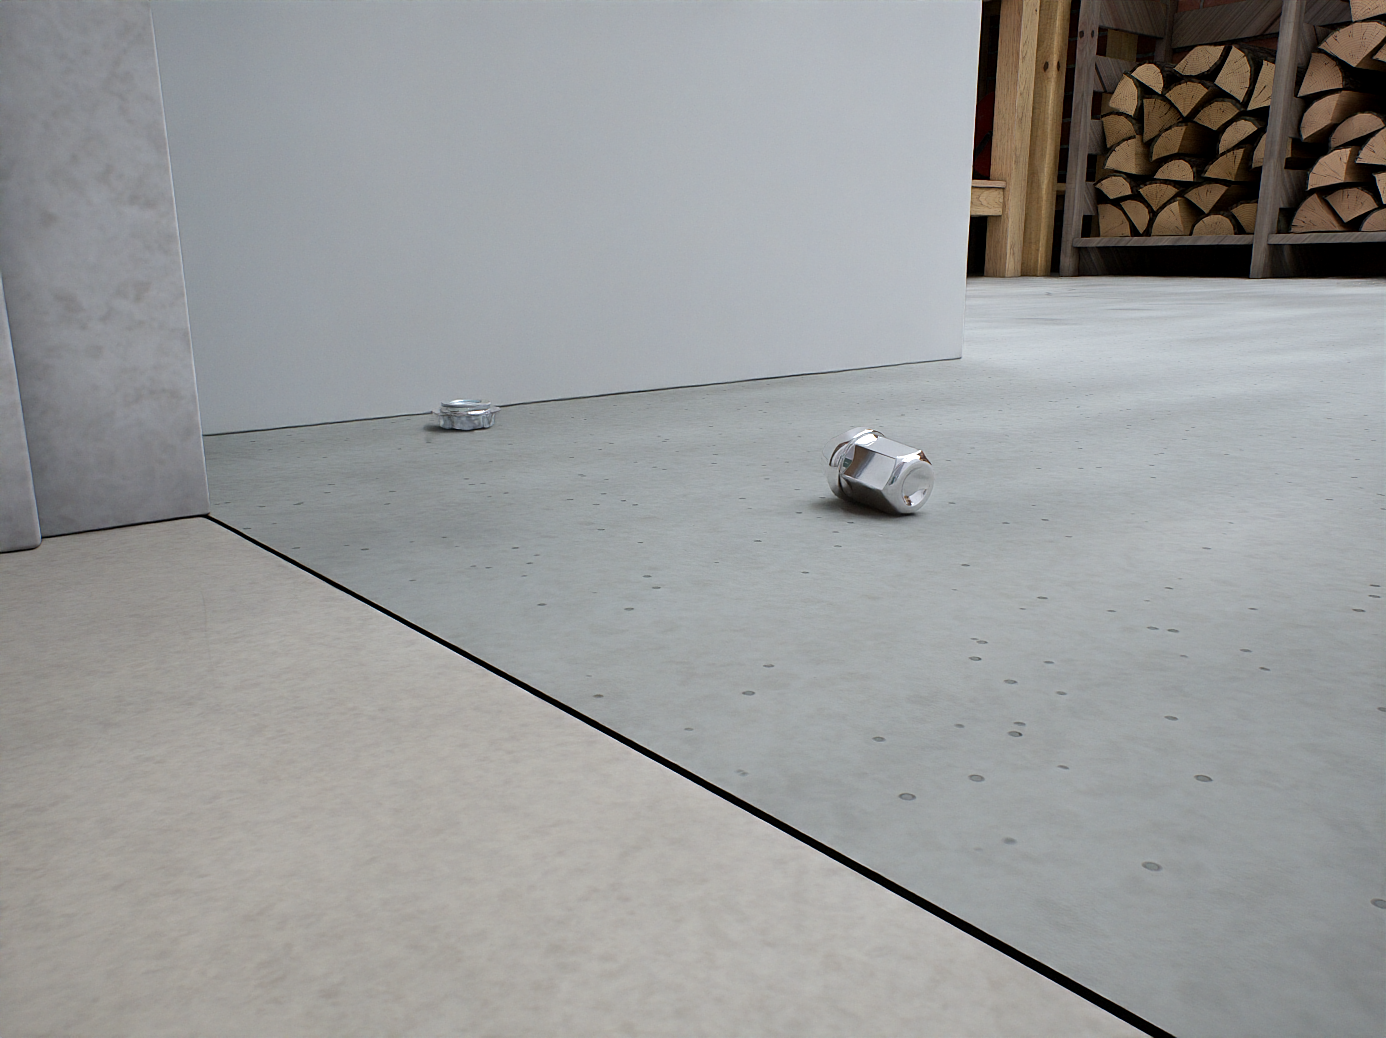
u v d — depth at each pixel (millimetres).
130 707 202
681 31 616
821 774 174
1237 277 2779
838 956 130
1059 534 319
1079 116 2931
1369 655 225
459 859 151
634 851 153
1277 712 197
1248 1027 119
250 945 133
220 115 474
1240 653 226
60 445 318
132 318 324
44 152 304
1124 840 155
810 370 726
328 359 521
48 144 304
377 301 531
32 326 309
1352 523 331
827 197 709
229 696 207
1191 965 129
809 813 162
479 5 538
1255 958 130
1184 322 1193
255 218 489
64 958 131
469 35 538
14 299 305
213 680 214
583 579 277
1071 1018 120
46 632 242
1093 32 2895
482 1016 120
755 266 680
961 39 764
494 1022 119
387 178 524
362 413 536
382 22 510
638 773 175
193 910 140
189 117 466
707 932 135
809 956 130
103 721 196
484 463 429
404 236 534
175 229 327
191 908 141
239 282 490
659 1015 120
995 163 2989
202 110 469
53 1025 120
